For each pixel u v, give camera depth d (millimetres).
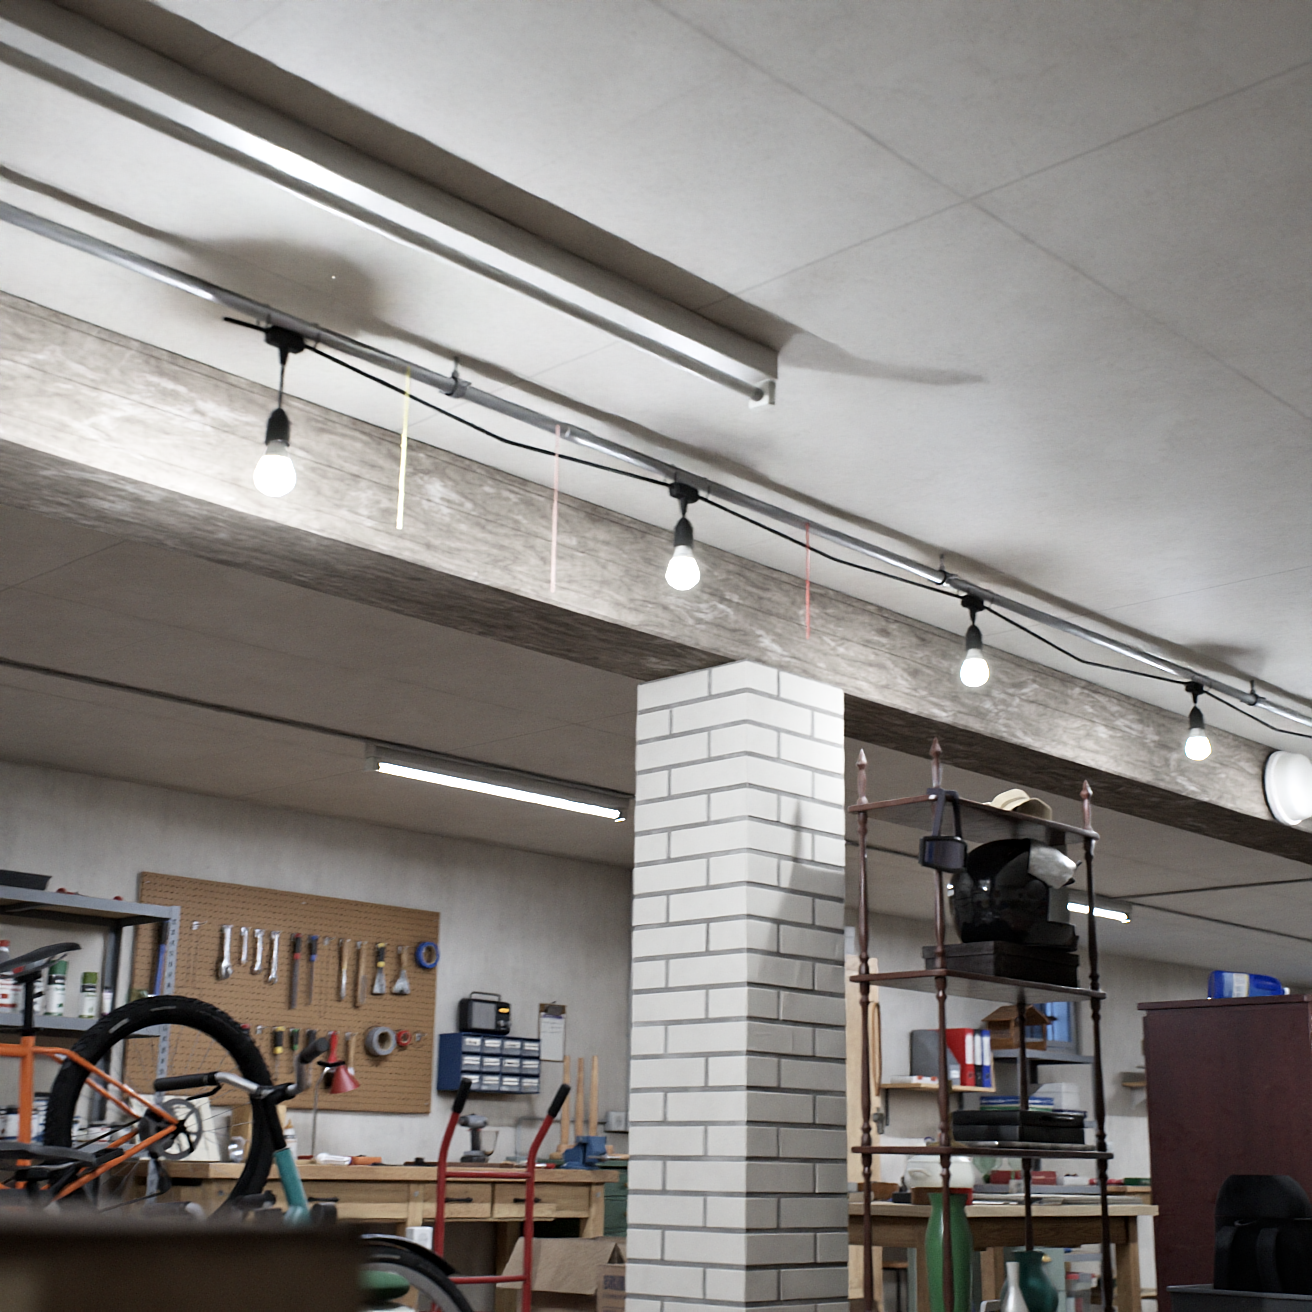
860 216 2888
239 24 2428
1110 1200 5809
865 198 2834
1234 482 3961
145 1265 459
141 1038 7097
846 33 2425
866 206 2858
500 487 3940
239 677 5686
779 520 4019
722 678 4438
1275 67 2483
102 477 3305
